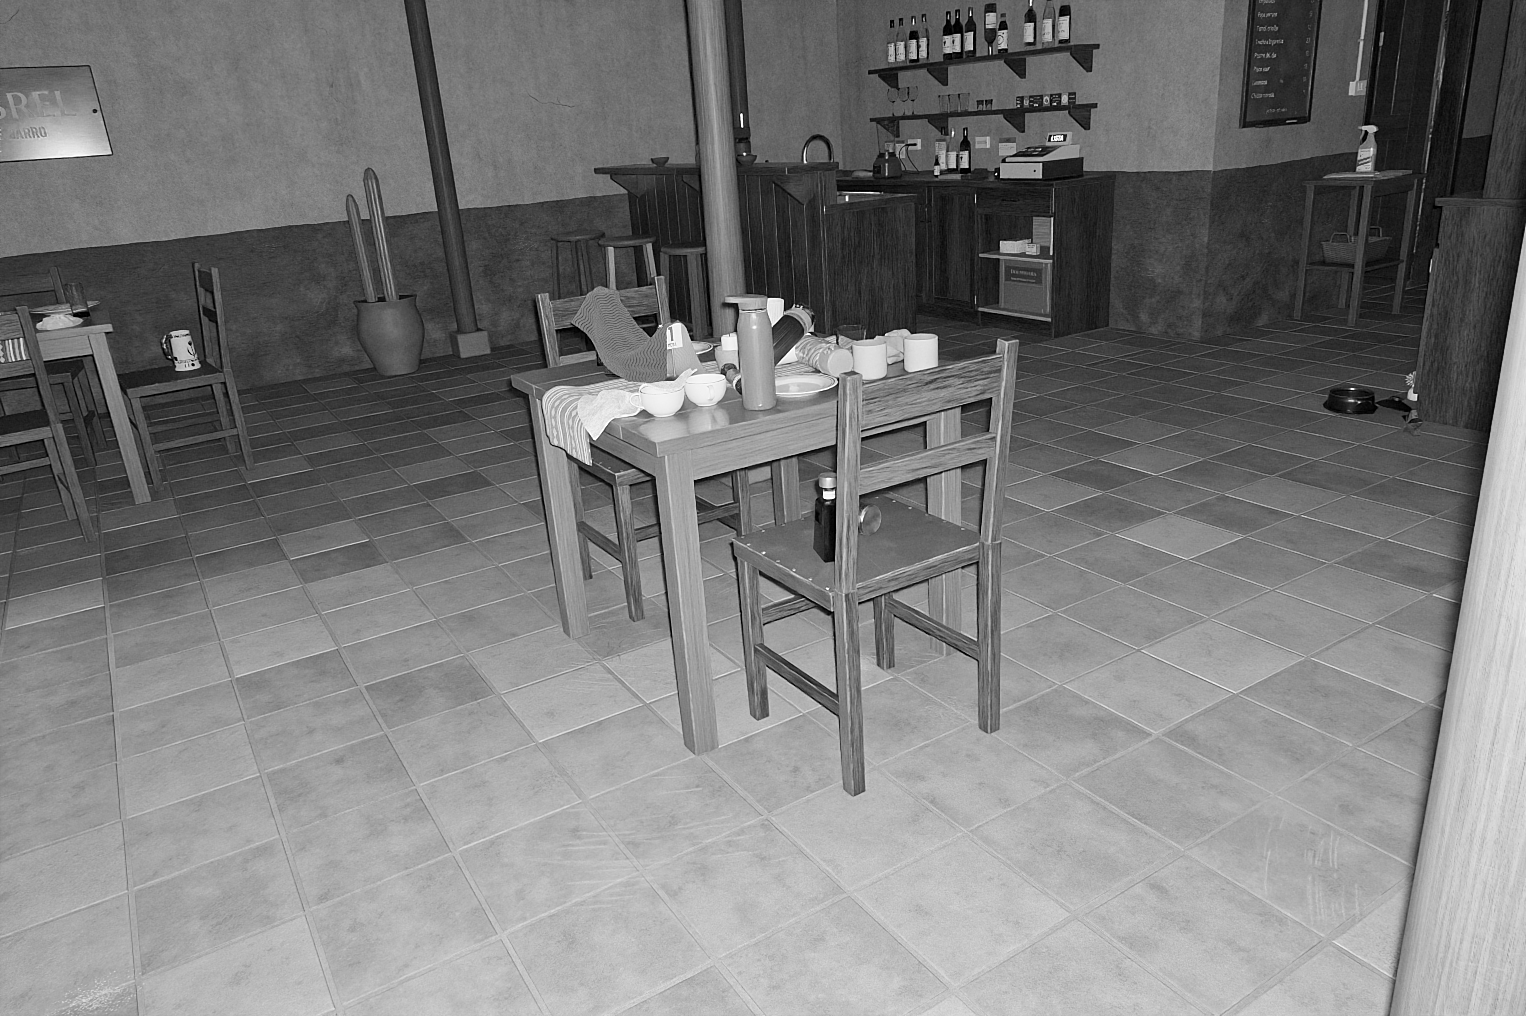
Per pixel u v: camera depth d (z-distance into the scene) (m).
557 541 2.855
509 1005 1.723
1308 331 6.001
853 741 2.143
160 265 6.068
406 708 2.657
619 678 2.734
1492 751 0.897
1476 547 0.895
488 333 7.185
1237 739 2.290
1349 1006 1.611
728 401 2.340
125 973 1.850
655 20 7.255
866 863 1.991
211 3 5.884
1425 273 7.190
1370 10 6.040
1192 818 2.051
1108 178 6.158
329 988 1.788
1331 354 5.458
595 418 2.279
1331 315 6.373
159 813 2.299
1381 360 5.277
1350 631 2.705
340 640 3.051
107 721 2.695
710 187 3.765
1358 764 2.178
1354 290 5.997
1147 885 1.887
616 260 7.545
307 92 6.245
